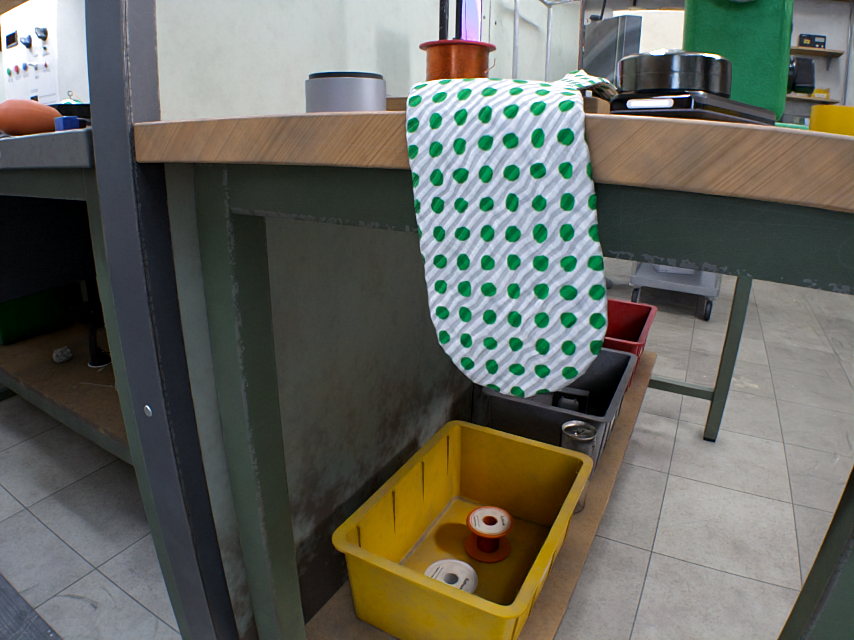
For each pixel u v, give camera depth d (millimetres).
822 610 256
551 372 259
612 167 227
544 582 724
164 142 363
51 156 449
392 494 711
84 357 1418
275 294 559
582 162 227
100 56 372
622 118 219
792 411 1684
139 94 377
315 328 629
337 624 652
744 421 1631
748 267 238
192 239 453
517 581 723
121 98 371
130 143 380
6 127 629
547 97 235
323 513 709
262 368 454
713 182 208
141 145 377
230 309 420
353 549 598
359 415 748
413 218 319
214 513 529
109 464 1361
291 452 627
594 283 239
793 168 191
